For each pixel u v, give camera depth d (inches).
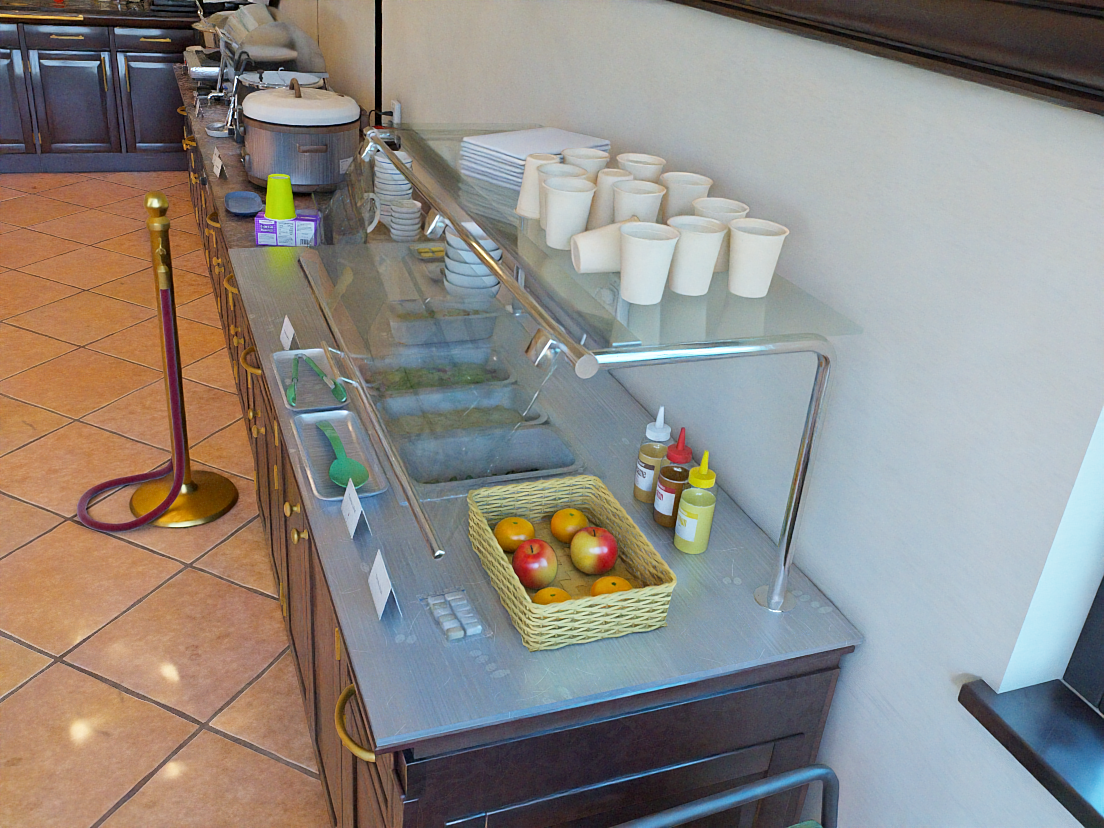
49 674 95.82
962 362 47.84
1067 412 42.55
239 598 107.97
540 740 50.96
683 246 51.58
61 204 222.04
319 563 59.33
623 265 50.71
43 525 116.73
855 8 50.99
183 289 184.03
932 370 49.75
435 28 123.87
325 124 128.60
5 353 155.20
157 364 156.05
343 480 66.16
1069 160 41.27
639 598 53.91
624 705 52.39
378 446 70.75
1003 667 47.27
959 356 47.98
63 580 108.27
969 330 47.23
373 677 50.53
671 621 56.37
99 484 123.38
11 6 222.73
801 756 59.65
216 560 113.51
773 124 60.17
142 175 247.19
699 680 53.02
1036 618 46.08
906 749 54.33
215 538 117.19
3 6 222.20
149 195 105.81
